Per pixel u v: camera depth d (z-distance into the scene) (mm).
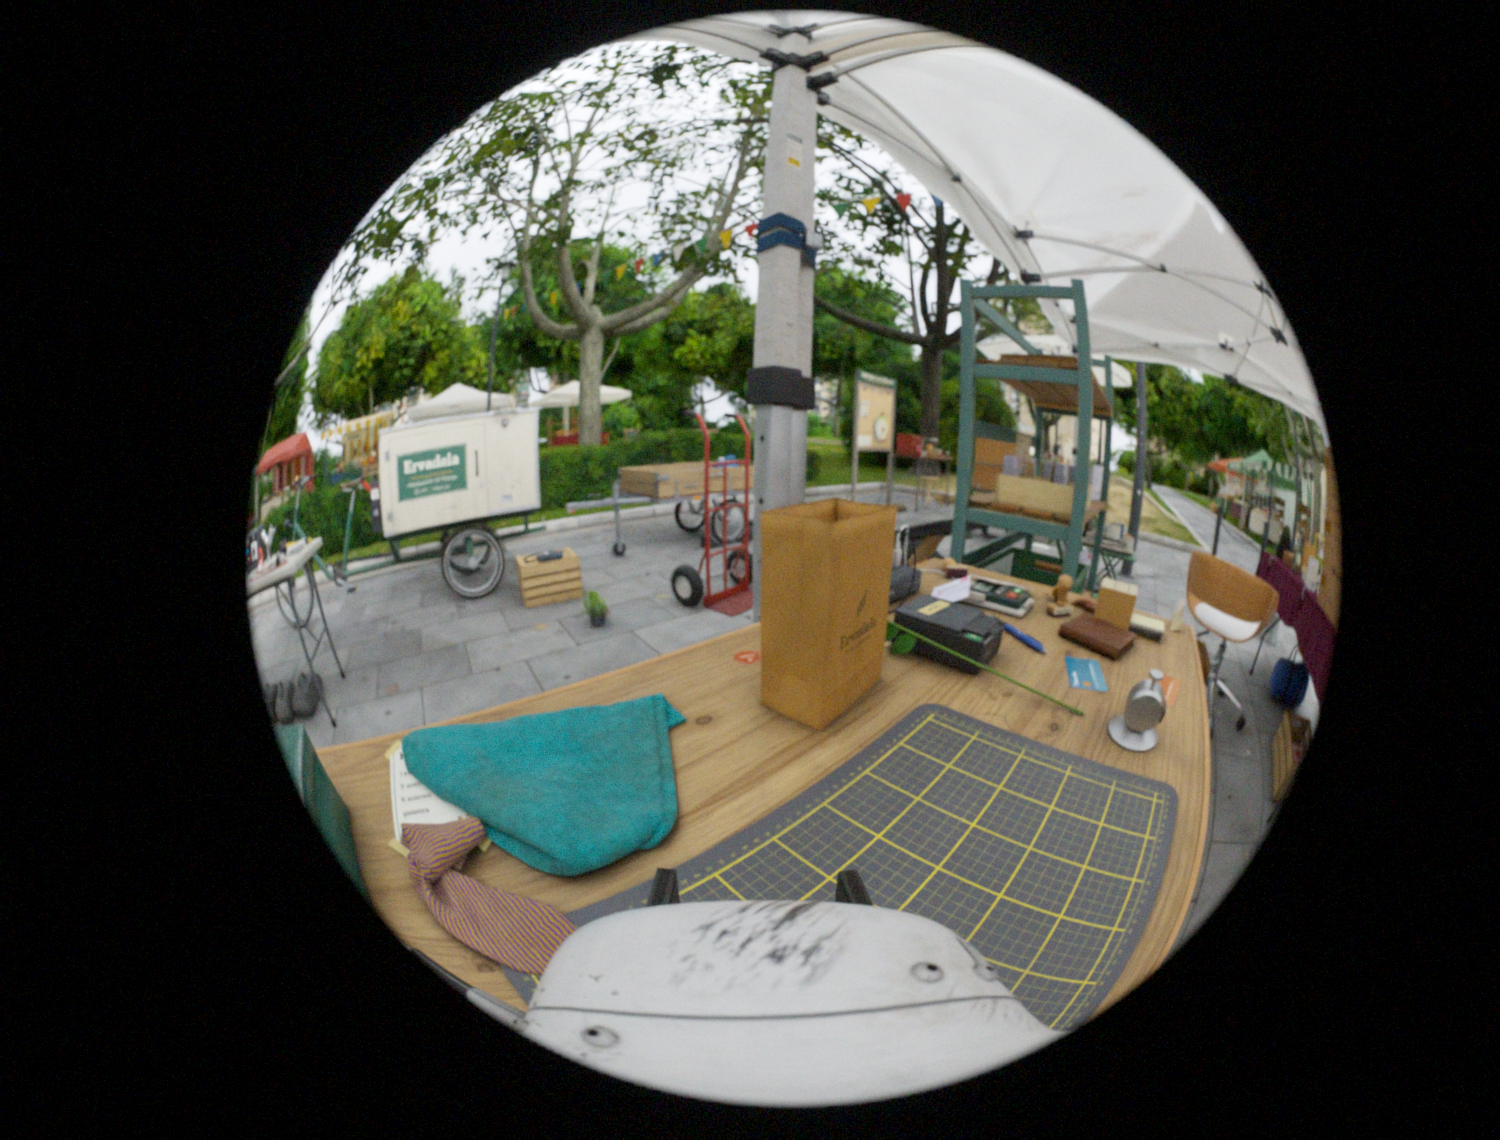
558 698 398
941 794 294
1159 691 303
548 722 324
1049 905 169
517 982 92
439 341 13164
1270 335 613
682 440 6121
